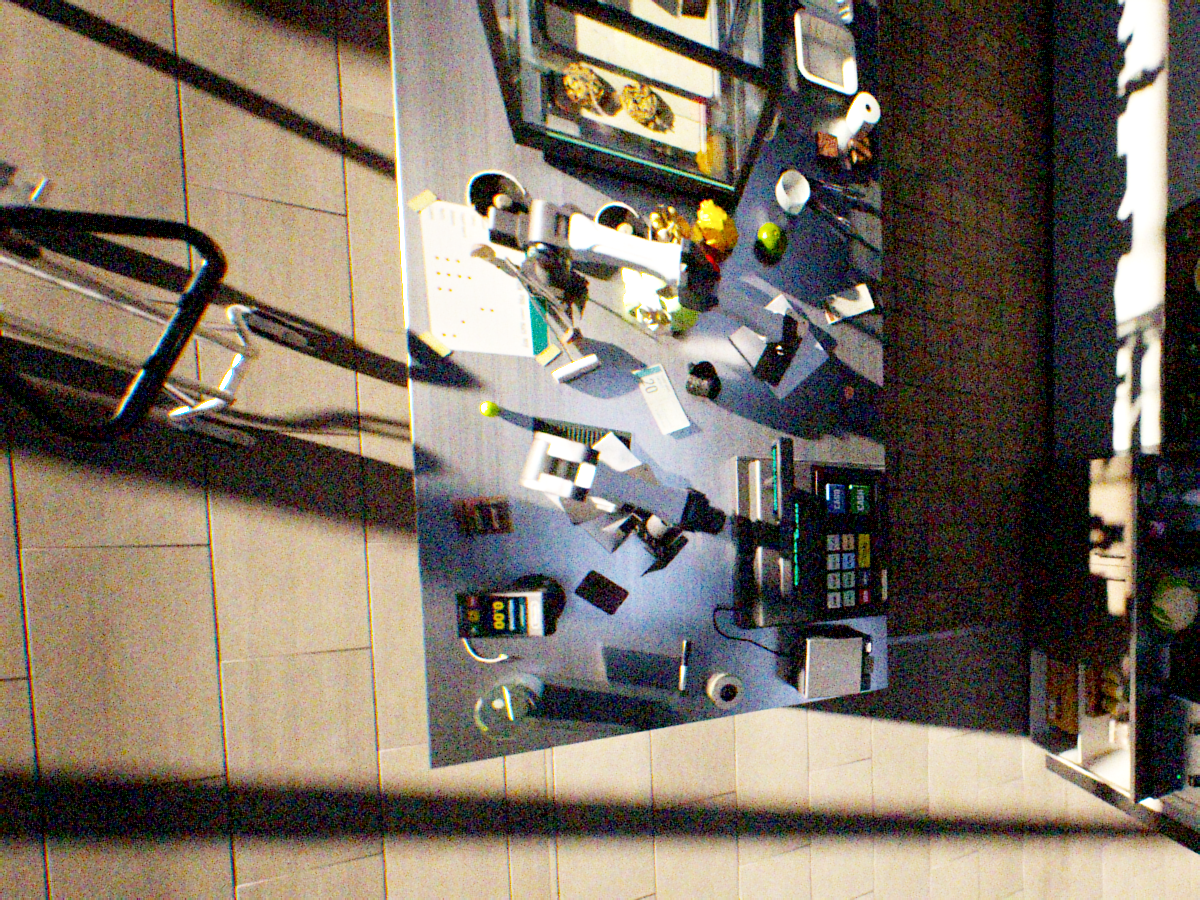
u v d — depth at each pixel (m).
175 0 1.547
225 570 1.630
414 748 1.862
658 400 1.425
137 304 1.119
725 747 2.390
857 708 2.709
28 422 1.444
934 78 2.817
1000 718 3.181
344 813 1.779
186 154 1.566
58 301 1.462
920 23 2.765
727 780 2.399
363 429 1.772
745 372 1.537
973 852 3.112
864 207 1.705
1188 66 2.424
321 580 1.734
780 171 1.550
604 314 1.359
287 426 1.685
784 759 2.527
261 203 1.643
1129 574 2.496
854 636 1.611
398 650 1.833
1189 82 2.423
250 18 1.620
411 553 1.842
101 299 1.339
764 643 1.589
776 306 1.562
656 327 1.367
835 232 1.659
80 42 1.467
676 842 2.299
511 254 1.260
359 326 1.760
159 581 1.566
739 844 2.434
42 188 0.926
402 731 1.845
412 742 1.859
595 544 1.365
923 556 2.877
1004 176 3.068
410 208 1.170
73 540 1.487
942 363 2.899
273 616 1.683
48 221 0.868
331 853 1.767
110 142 1.497
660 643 1.448
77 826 1.506
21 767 1.457
